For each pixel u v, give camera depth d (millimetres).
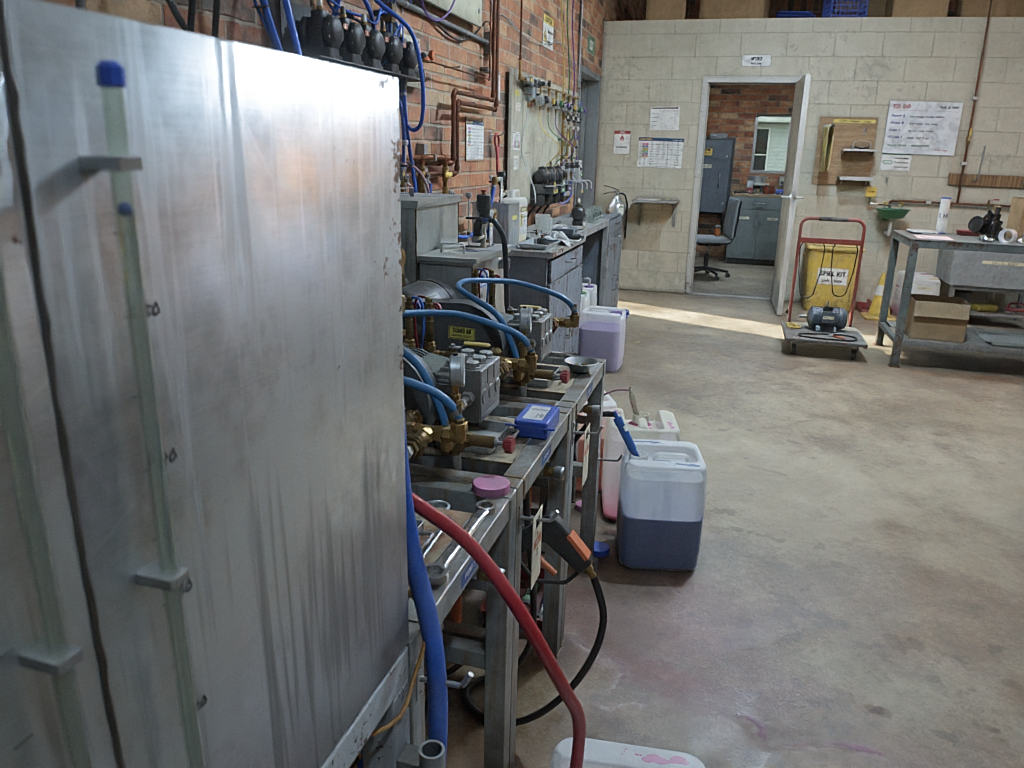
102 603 465
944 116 6586
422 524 1266
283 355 633
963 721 1864
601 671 2042
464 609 2310
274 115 584
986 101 6470
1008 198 6624
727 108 9949
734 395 4438
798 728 1841
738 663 2081
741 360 5207
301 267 645
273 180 592
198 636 561
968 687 1988
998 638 2197
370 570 846
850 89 6756
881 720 1869
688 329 6104
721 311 6845
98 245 434
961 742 1795
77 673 450
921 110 6626
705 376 4810
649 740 1799
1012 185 6567
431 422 1577
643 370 4915
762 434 3821
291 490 667
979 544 2748
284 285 623
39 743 427
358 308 753
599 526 2844
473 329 2012
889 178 6864
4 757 405
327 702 776
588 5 6485
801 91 6305
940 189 6765
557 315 4059
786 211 6681
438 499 1460
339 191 692
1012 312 6445
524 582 2457
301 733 729
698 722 1859
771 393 4490
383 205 781
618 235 6292
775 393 4492
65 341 419
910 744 1789
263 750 665
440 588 1117
